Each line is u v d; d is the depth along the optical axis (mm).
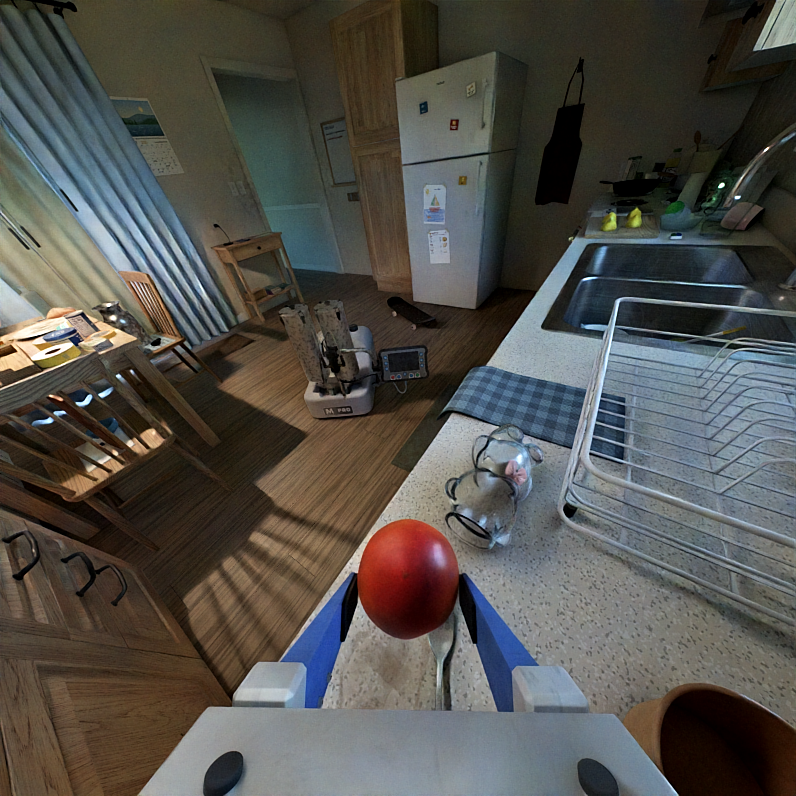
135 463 1122
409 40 2039
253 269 3241
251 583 1141
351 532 1255
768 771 171
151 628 828
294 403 2015
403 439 1640
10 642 479
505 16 2025
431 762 51
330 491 1428
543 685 71
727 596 235
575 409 441
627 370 503
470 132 1954
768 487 298
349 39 2144
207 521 1376
